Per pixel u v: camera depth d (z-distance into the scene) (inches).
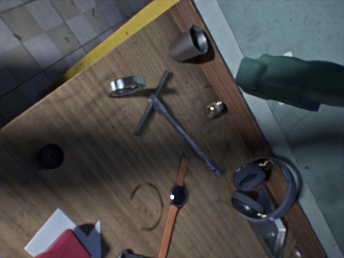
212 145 31.14
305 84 5.06
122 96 22.91
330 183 34.80
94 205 18.91
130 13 78.59
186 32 27.09
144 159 23.17
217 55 31.21
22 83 52.09
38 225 16.04
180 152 26.78
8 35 52.15
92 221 18.55
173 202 24.02
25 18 55.34
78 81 20.13
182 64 30.29
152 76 26.21
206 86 32.95
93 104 20.64
